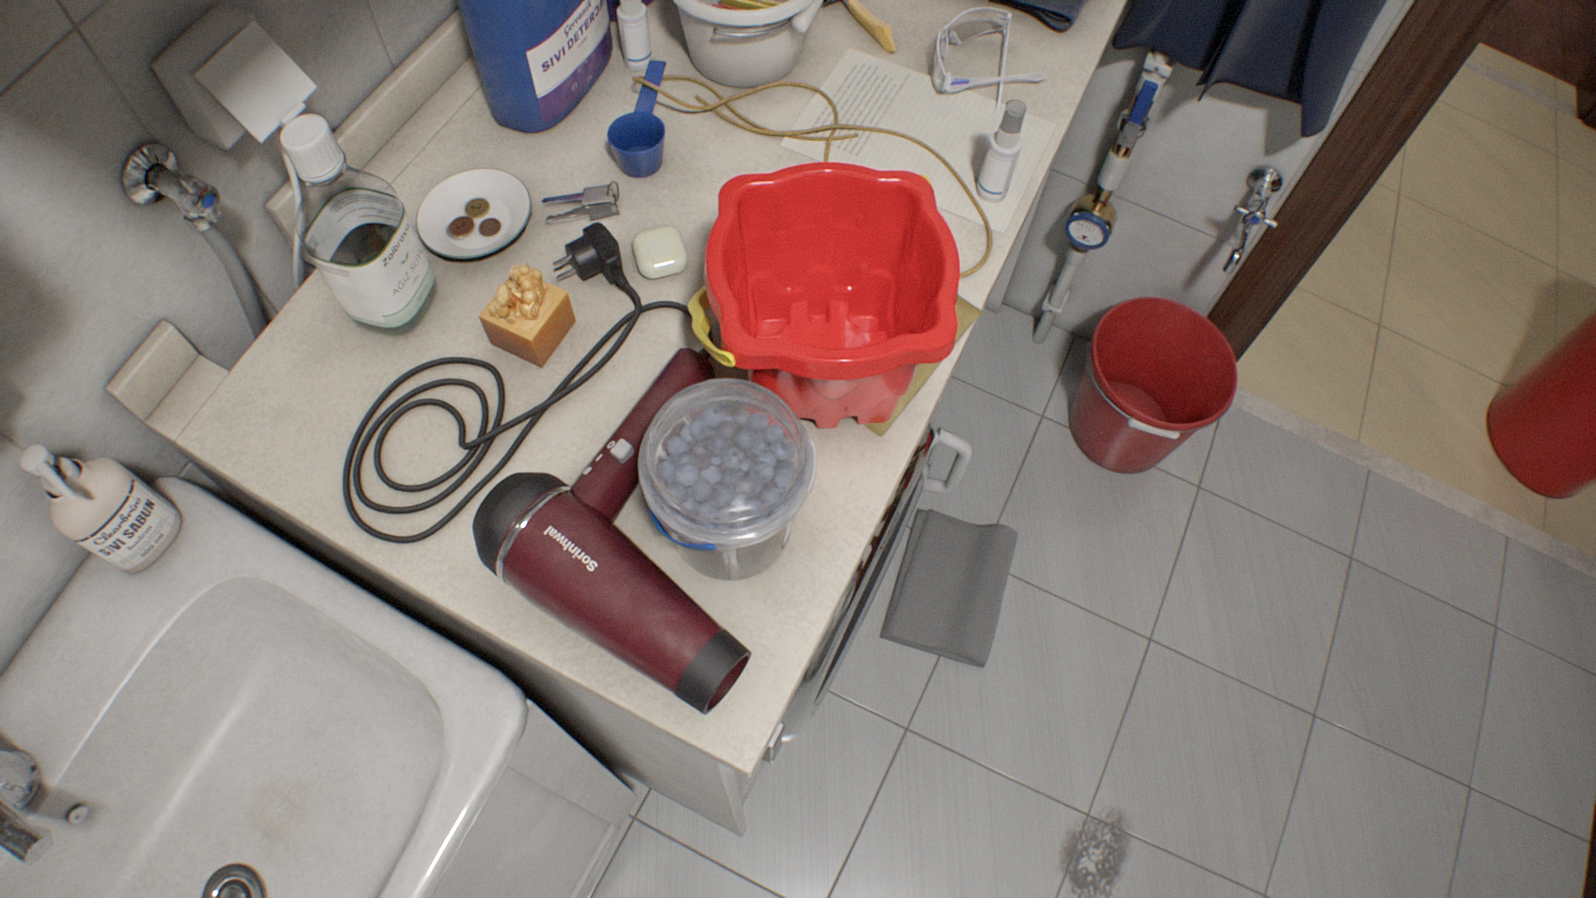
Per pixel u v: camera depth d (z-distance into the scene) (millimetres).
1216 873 1437
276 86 677
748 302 758
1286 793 1493
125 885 765
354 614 757
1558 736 1528
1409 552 1695
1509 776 1497
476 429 770
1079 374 1860
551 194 885
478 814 706
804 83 952
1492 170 2179
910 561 1659
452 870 738
